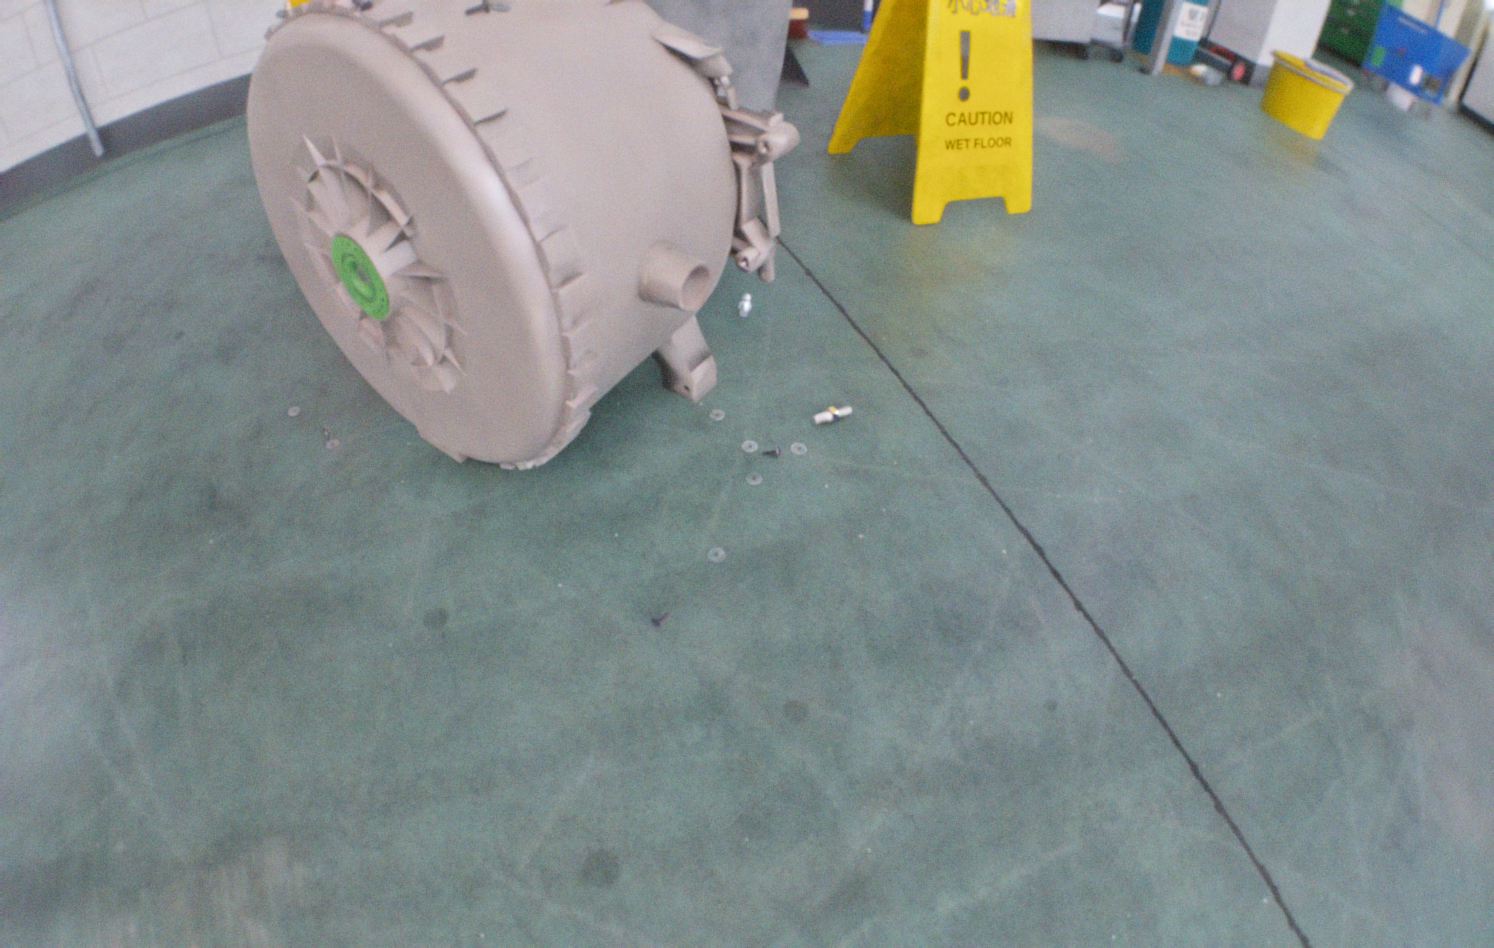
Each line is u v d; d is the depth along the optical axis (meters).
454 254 0.545
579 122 0.533
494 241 0.505
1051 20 2.058
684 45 0.594
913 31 1.232
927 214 1.271
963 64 1.127
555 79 0.520
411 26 0.447
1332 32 4.358
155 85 1.577
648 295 0.643
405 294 0.636
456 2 0.502
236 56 1.651
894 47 1.258
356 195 0.590
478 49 0.484
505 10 0.514
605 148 0.553
